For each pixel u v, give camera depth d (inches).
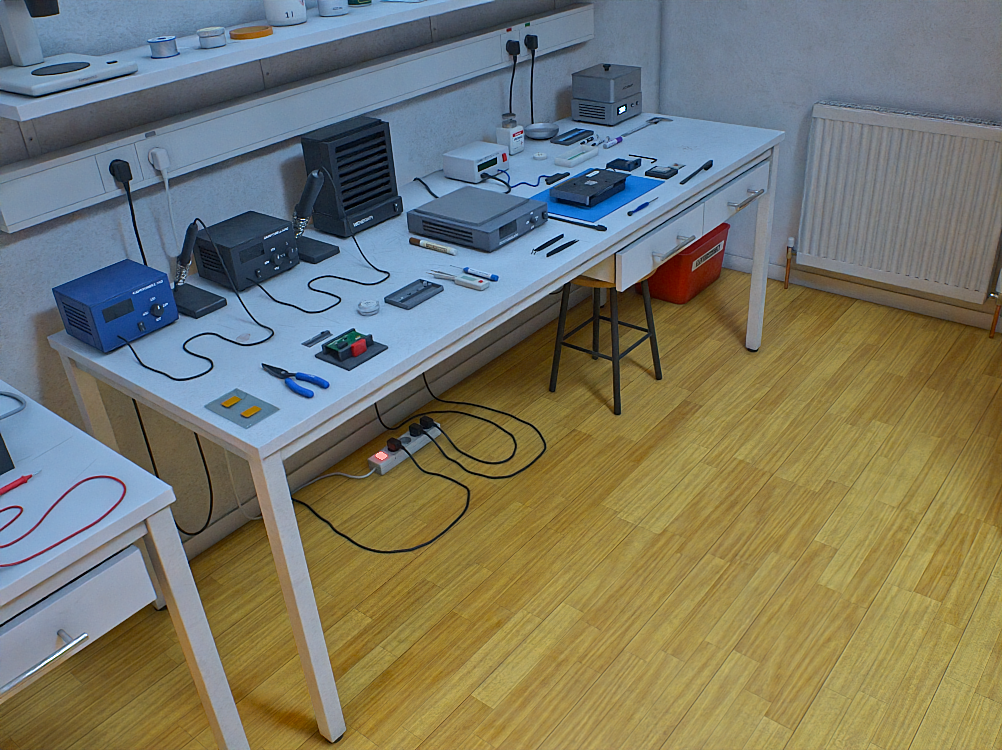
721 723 71.37
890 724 70.16
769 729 70.58
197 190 81.04
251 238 75.11
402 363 64.36
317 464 102.90
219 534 94.27
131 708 76.13
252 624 83.89
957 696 71.95
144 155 73.46
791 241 133.37
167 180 75.01
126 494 51.20
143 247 78.43
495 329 123.18
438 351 68.43
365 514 96.95
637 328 114.55
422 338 67.03
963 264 117.79
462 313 70.19
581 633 80.53
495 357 124.51
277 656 80.32
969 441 101.35
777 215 135.96
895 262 123.53
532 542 91.44
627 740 70.60
